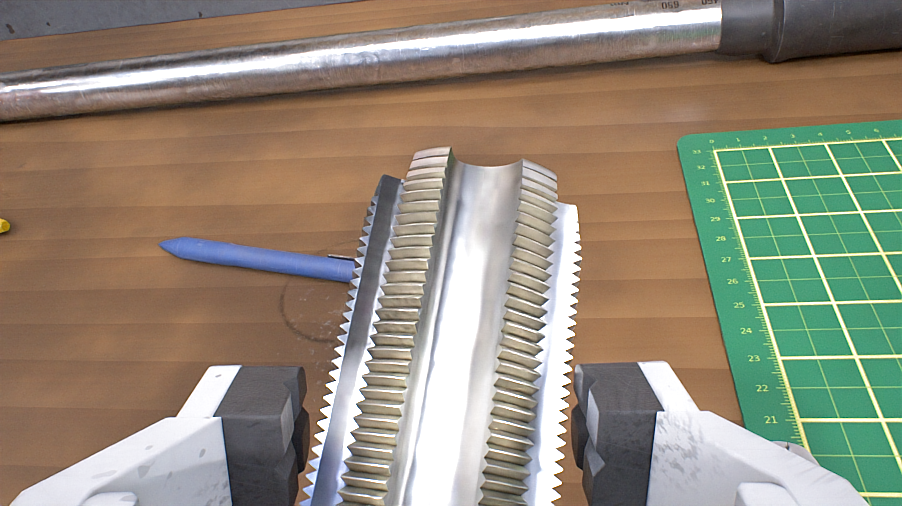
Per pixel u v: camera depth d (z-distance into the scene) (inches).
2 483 9.95
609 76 15.87
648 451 3.82
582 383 4.17
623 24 14.84
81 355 11.67
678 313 10.40
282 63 16.26
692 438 3.52
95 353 11.65
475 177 4.60
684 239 11.56
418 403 3.99
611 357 9.99
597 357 10.02
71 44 22.51
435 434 3.95
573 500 8.48
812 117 13.54
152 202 14.83
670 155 13.32
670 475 3.71
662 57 16.14
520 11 19.20
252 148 15.88
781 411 8.82
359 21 20.37
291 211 13.83
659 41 14.88
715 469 3.42
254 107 17.35
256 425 3.69
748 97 14.39
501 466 3.68
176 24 22.42
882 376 8.97
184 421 3.60
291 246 13.00
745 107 14.13
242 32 21.09
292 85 16.56
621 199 12.57
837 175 12.00
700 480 3.52
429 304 4.18
